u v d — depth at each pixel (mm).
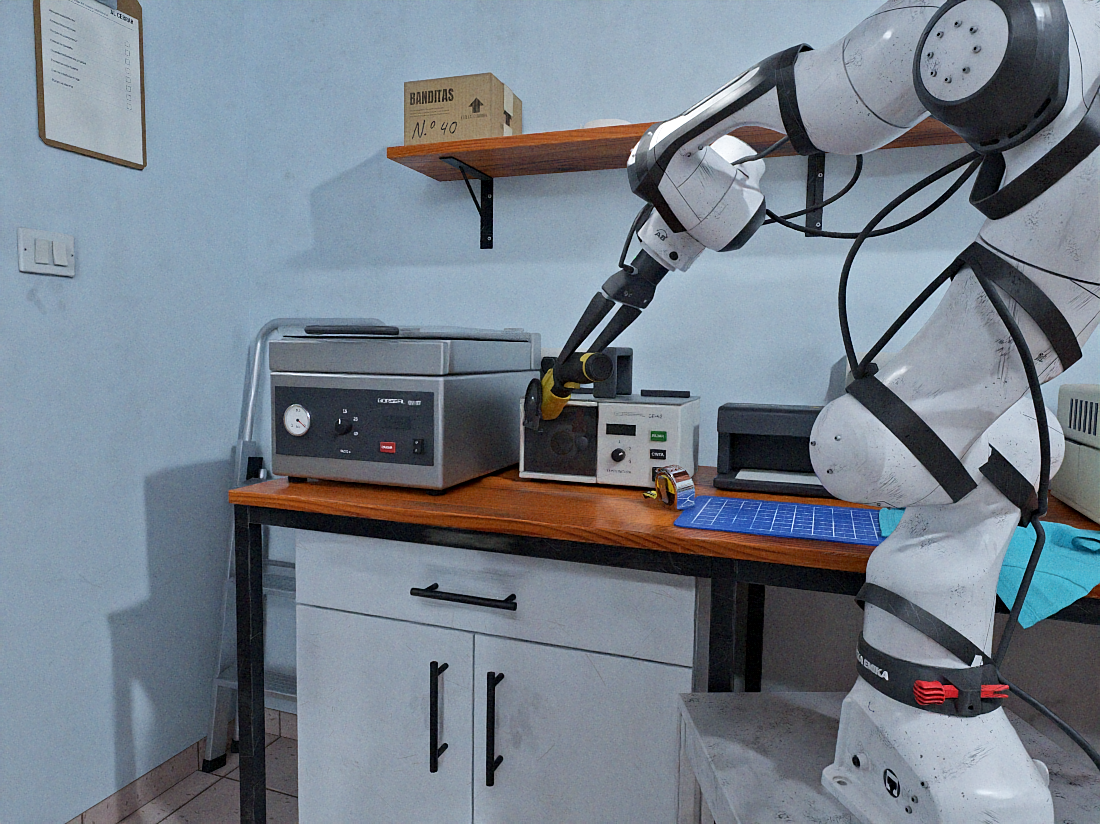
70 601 1474
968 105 542
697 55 1464
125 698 1602
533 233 1611
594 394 1273
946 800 604
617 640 1033
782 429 1219
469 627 1114
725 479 1233
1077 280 552
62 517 1451
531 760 1093
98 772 1549
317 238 1809
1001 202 564
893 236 1364
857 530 963
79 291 1464
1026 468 666
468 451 1216
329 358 1193
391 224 1734
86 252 1475
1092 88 533
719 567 923
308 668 1227
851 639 1440
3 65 1313
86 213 1471
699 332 1501
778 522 1002
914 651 670
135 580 1613
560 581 1057
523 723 1094
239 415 1881
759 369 1465
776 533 941
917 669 666
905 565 681
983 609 662
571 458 1325
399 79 1700
